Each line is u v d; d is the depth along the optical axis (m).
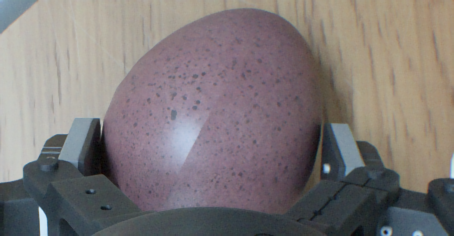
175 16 0.309
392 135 0.299
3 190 0.236
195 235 0.138
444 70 0.298
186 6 0.309
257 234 0.138
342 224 0.190
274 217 0.145
